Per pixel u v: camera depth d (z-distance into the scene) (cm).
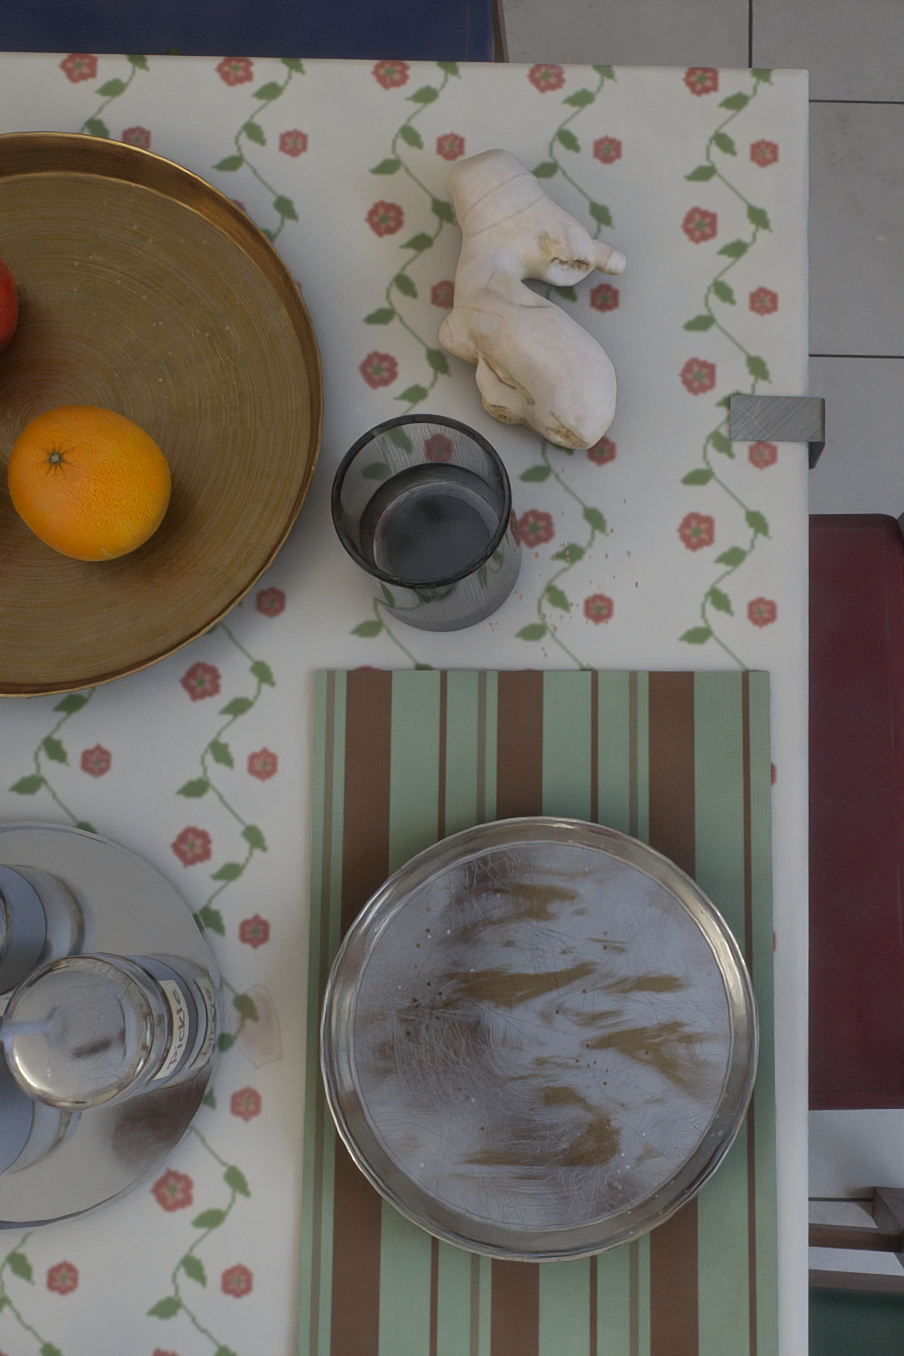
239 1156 57.6
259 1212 57.3
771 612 60.6
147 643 60.0
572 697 59.8
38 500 55.2
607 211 62.9
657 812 59.2
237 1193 57.4
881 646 92.1
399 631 60.4
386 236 62.6
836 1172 131.8
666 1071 57.6
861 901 90.0
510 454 61.4
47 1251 57.1
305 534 60.9
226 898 58.9
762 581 60.8
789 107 63.5
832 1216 131.3
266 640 60.3
